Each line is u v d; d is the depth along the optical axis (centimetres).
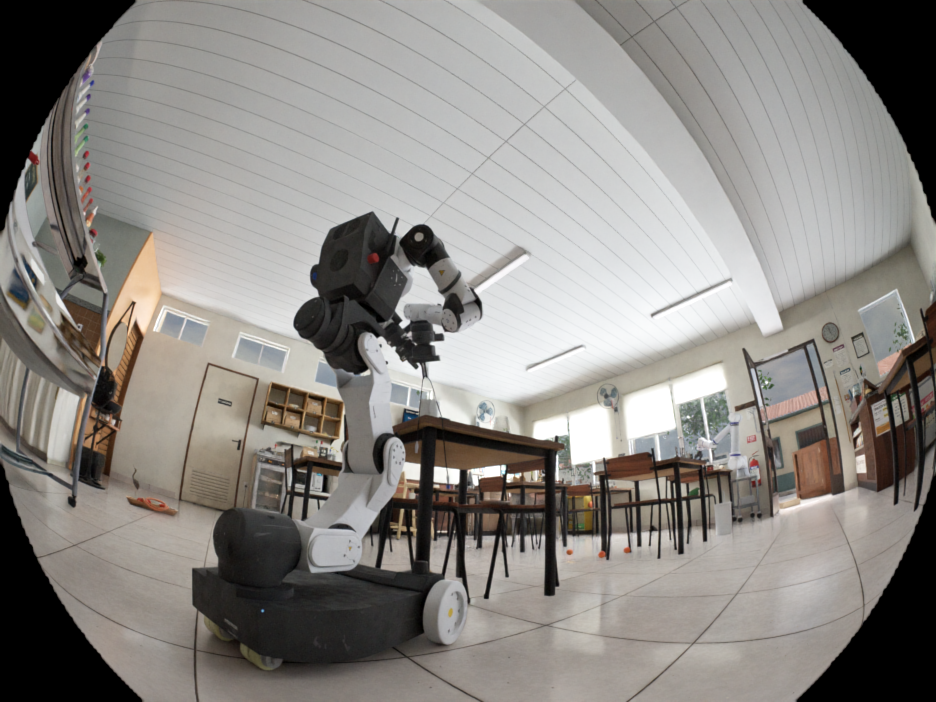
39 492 60.7
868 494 154.5
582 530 563.6
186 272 373.3
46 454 134.6
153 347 388.6
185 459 375.5
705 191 224.4
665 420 528.2
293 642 47.9
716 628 61.9
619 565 202.2
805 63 109.8
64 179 61.0
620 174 255.6
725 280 362.9
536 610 114.4
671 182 223.5
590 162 249.0
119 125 164.8
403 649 72.1
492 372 636.6
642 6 128.9
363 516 93.7
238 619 46.7
